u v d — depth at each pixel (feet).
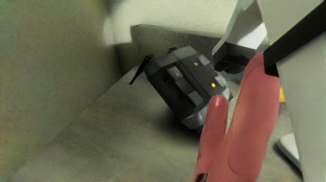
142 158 0.616
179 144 0.669
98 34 1.104
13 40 0.651
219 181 0.226
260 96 0.213
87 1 0.940
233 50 0.269
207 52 0.996
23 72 0.723
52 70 0.859
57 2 0.777
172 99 0.649
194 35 0.955
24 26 0.674
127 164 0.595
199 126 0.657
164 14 1.007
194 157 0.623
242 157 0.214
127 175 0.563
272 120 0.208
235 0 0.825
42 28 0.748
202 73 0.727
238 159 0.216
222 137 0.358
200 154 0.342
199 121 0.631
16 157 0.789
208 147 0.343
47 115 0.903
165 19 1.026
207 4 0.885
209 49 0.979
